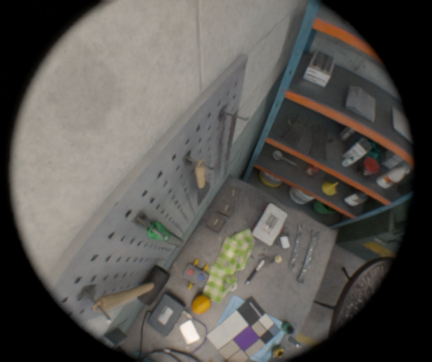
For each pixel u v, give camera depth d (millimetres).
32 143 113
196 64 253
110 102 162
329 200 1338
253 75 533
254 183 1859
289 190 1825
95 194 201
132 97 183
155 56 180
